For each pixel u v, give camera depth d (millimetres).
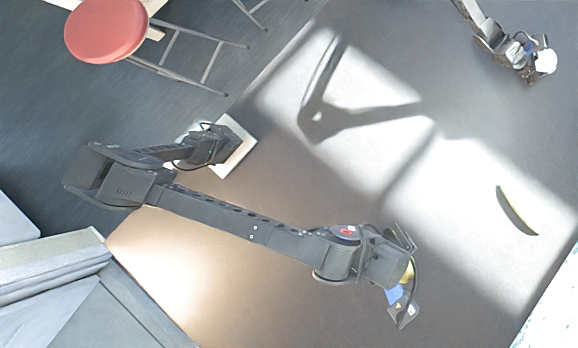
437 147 1077
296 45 1166
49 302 1448
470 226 1020
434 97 1116
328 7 1198
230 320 970
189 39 1941
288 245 537
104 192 534
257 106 1117
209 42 1935
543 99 1109
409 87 1125
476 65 1140
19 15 1993
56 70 1908
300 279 993
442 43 1160
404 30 1173
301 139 1089
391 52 1155
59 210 1729
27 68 1914
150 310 1614
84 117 1842
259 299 982
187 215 545
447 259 1000
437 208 1034
